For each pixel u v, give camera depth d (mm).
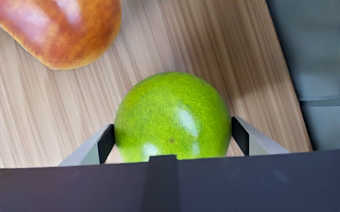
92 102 201
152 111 143
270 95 219
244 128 149
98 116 202
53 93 198
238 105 215
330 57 186
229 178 51
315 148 237
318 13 183
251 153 138
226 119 157
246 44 217
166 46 209
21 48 196
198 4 213
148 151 143
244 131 144
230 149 214
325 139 219
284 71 221
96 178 54
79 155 121
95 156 136
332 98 201
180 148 141
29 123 195
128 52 205
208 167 56
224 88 214
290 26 218
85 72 201
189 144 141
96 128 201
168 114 141
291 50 227
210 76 213
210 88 161
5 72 194
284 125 220
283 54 225
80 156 120
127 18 206
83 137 200
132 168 58
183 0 212
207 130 145
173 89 148
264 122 218
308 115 232
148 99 147
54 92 198
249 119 216
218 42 215
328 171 51
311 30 195
